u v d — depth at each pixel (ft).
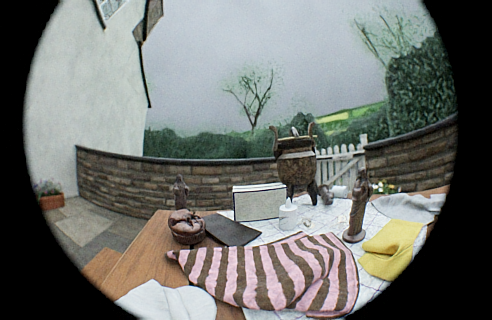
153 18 9.052
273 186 1.096
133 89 9.599
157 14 9.534
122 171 3.633
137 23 6.611
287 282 0.167
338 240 0.385
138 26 6.980
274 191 1.021
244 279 0.266
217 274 0.298
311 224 0.694
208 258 0.411
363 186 0.412
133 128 10.283
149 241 0.450
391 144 1.954
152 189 3.981
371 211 0.478
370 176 2.553
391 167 1.807
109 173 3.313
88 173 2.635
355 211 0.397
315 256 0.274
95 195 2.537
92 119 4.124
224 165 5.270
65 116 1.728
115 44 4.921
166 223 0.774
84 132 3.345
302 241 0.507
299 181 1.087
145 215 3.453
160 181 4.206
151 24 9.272
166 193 4.119
